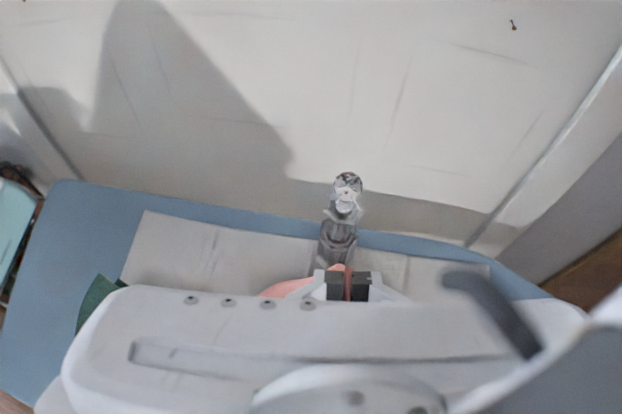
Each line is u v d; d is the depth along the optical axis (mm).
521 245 722
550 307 141
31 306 470
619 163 449
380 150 509
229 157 580
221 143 551
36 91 487
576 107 367
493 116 414
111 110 514
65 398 102
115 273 506
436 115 433
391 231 710
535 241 698
